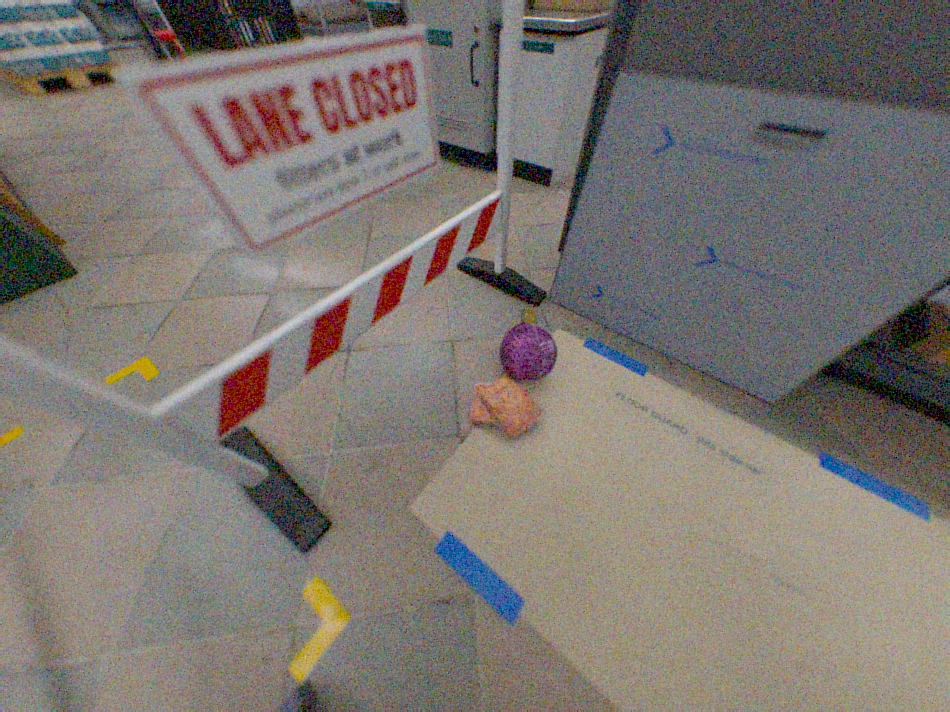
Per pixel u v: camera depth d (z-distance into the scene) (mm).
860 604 555
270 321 1014
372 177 519
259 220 417
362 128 466
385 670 510
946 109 453
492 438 755
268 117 372
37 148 2013
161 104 302
